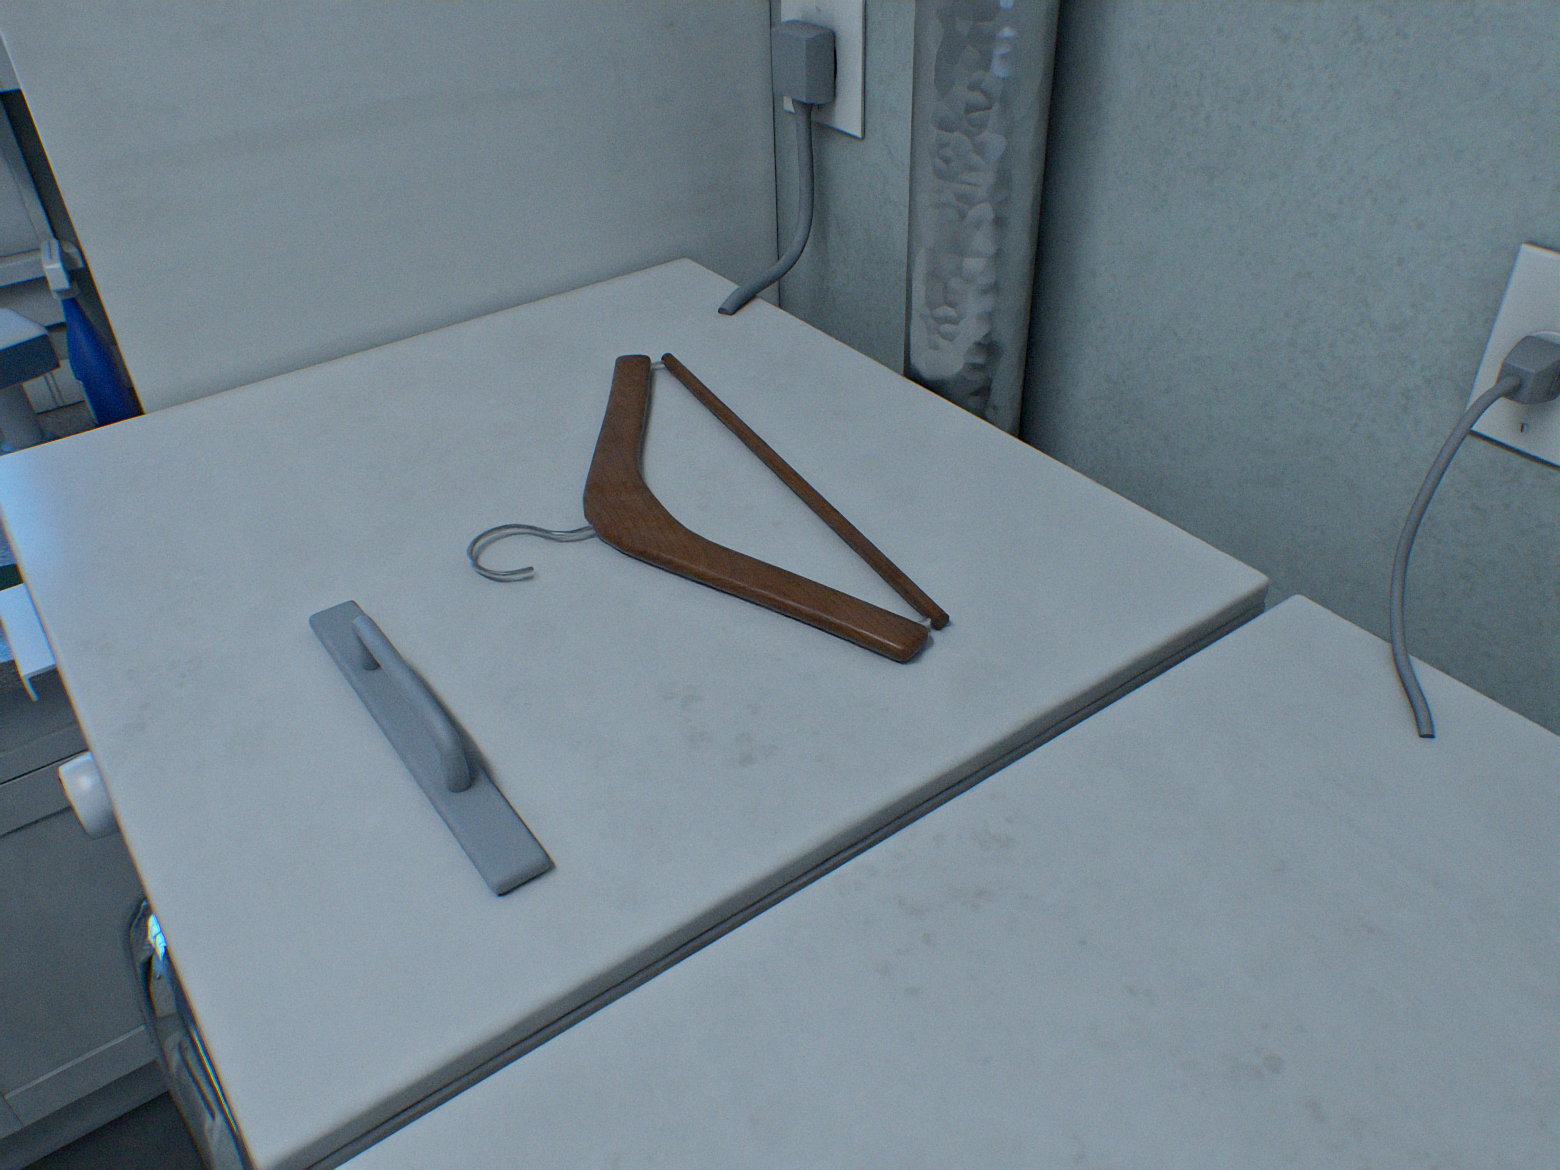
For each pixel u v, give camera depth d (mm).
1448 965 541
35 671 862
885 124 1080
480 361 1045
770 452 887
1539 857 588
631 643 736
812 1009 532
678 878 592
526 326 1099
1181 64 819
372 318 1062
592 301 1139
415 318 1085
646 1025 528
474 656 730
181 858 610
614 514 824
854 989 540
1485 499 759
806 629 742
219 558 819
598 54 1071
